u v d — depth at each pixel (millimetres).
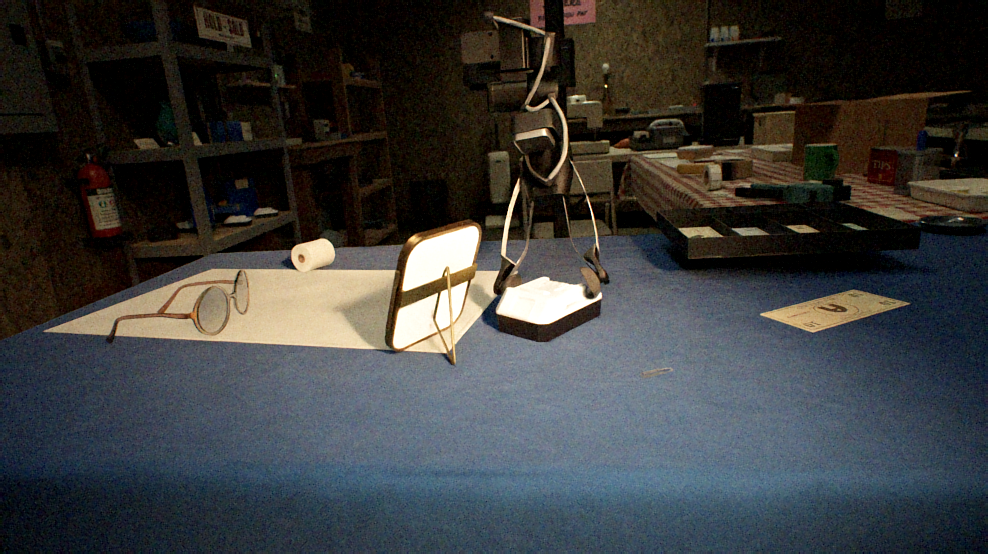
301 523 426
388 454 433
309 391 547
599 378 529
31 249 2084
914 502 364
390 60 5327
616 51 5065
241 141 2716
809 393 475
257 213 3012
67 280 2229
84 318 828
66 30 2265
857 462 383
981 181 1224
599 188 2832
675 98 5109
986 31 4677
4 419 536
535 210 4825
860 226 879
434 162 5533
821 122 1764
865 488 368
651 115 4497
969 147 4922
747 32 4896
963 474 365
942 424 418
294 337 689
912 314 622
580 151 3135
